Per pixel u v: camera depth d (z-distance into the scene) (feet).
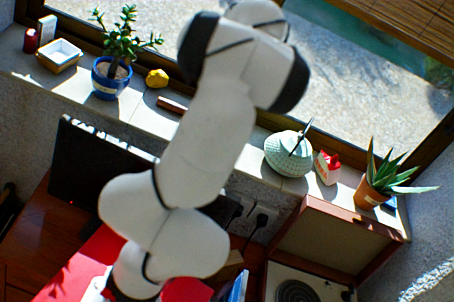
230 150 2.104
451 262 4.123
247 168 4.558
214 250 2.488
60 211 4.478
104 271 3.443
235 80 2.130
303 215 4.616
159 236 2.456
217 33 2.100
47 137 4.706
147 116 4.486
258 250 5.192
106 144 3.709
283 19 2.372
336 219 4.611
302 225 4.709
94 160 3.860
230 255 4.477
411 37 3.914
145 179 2.405
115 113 4.329
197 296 3.627
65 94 4.226
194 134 2.074
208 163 2.118
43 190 4.560
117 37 3.657
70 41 4.726
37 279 4.134
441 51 3.968
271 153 4.571
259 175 4.559
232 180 4.728
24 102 4.427
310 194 4.676
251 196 4.844
